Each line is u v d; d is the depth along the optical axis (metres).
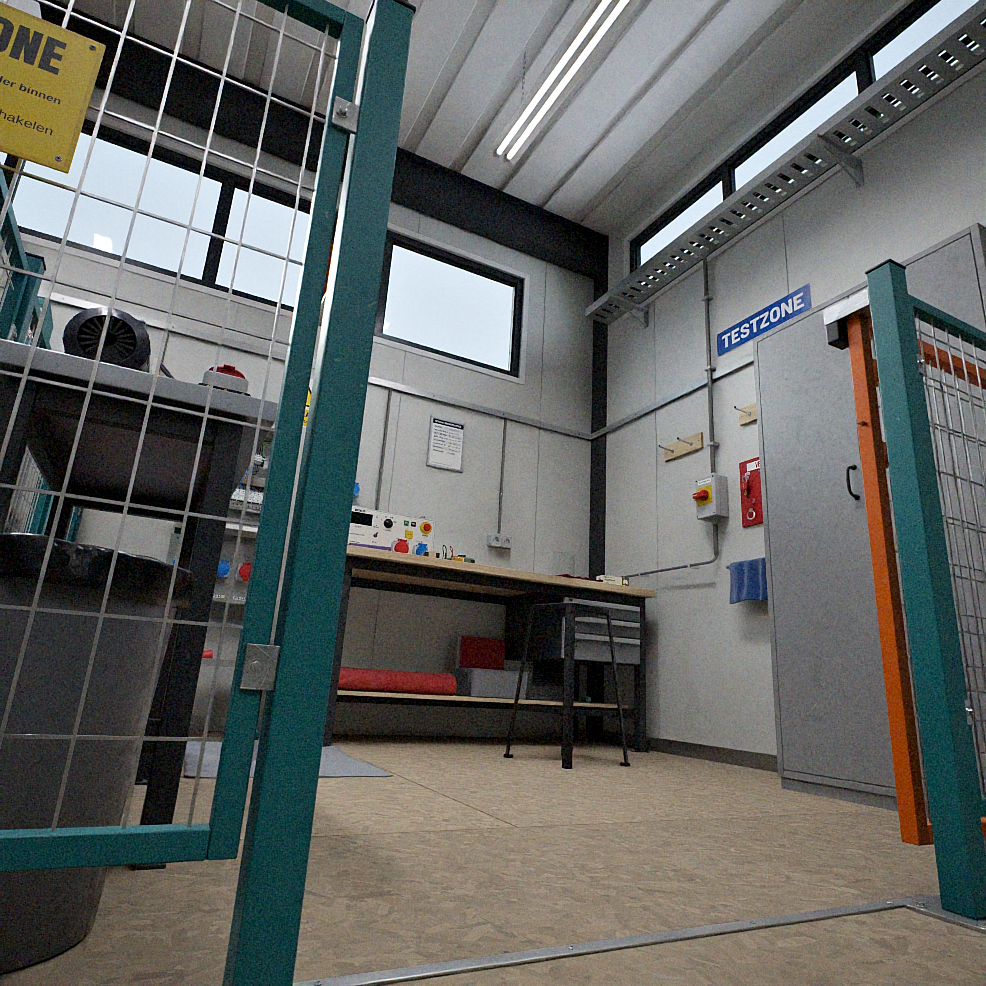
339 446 0.683
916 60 2.603
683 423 3.848
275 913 0.562
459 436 4.179
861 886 1.141
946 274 2.164
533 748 3.300
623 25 3.449
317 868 1.050
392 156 0.799
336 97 0.789
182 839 0.553
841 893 1.092
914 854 1.420
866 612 2.194
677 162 4.275
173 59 0.719
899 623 1.189
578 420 4.671
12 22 0.637
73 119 0.643
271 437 3.494
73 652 0.704
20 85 0.627
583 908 0.937
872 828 1.694
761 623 3.103
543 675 4.066
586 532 4.480
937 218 2.701
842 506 2.344
